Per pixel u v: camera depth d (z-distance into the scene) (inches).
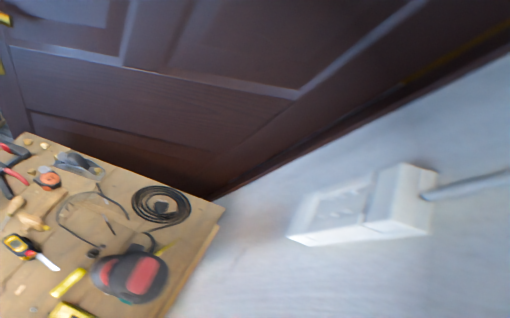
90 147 24.84
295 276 8.55
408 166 6.98
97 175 17.87
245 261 11.79
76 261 14.93
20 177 16.87
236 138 17.25
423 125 8.47
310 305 7.28
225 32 11.21
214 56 12.43
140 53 13.45
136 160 24.43
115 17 12.15
